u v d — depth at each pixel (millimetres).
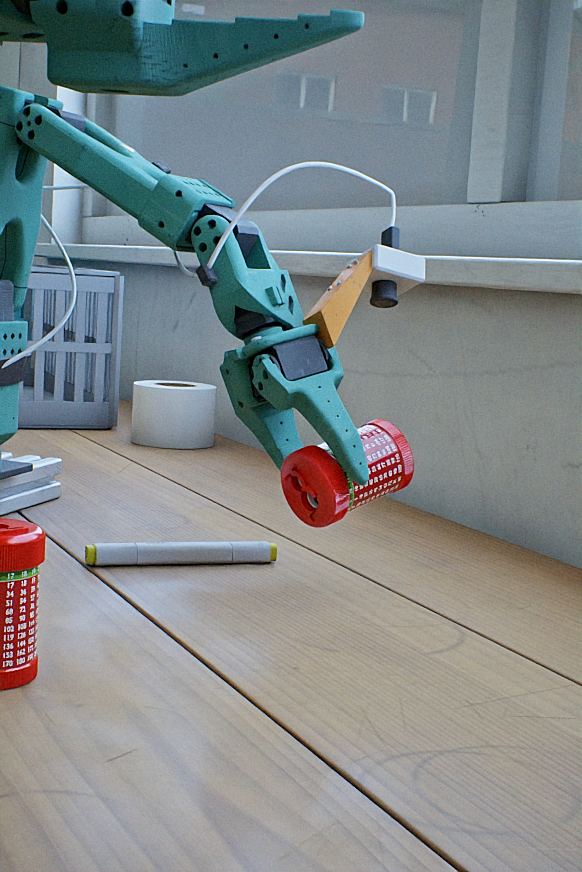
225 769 467
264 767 471
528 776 479
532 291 926
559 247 977
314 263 1174
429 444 1051
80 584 718
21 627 539
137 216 738
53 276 1327
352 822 429
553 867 405
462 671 603
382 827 426
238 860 396
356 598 726
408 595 741
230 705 535
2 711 511
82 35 398
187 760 473
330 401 705
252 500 1012
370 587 754
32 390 1680
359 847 410
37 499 936
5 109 767
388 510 1007
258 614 679
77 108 2088
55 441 1266
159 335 1634
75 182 2104
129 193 738
